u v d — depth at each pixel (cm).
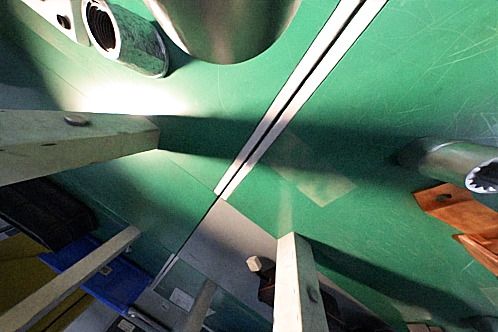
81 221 38.4
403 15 7.8
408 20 7.8
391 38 8.3
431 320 18.8
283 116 12.2
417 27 7.8
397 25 8.0
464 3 7.0
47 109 22.8
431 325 19.3
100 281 47.8
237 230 22.8
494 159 6.4
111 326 149.6
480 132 9.0
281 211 17.6
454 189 10.6
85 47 15.0
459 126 9.2
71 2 12.1
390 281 17.7
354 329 25.0
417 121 9.7
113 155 13.9
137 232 35.5
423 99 9.1
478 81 8.1
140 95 15.8
